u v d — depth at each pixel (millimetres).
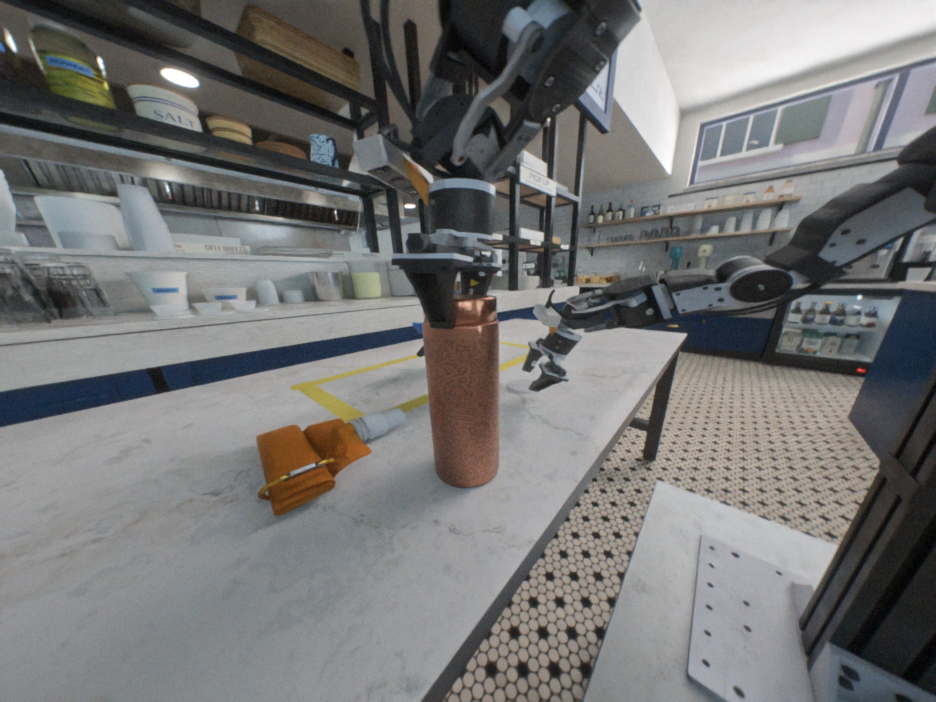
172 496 298
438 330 250
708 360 2621
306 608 194
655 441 1182
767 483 1078
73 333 529
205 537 249
